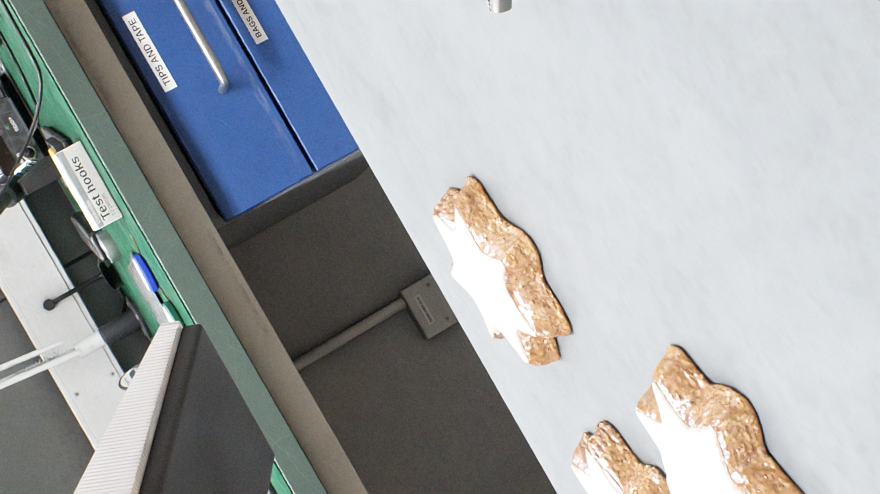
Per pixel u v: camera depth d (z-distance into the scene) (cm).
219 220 161.7
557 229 38.6
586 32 31.1
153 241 154.0
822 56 23.8
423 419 237.3
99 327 227.7
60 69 153.7
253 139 161.4
